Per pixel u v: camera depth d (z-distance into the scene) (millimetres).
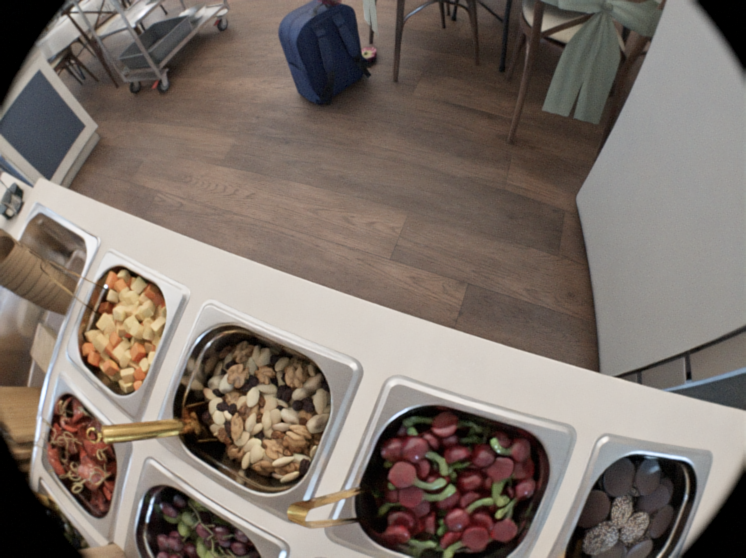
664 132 610
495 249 1195
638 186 768
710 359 467
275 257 1263
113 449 313
